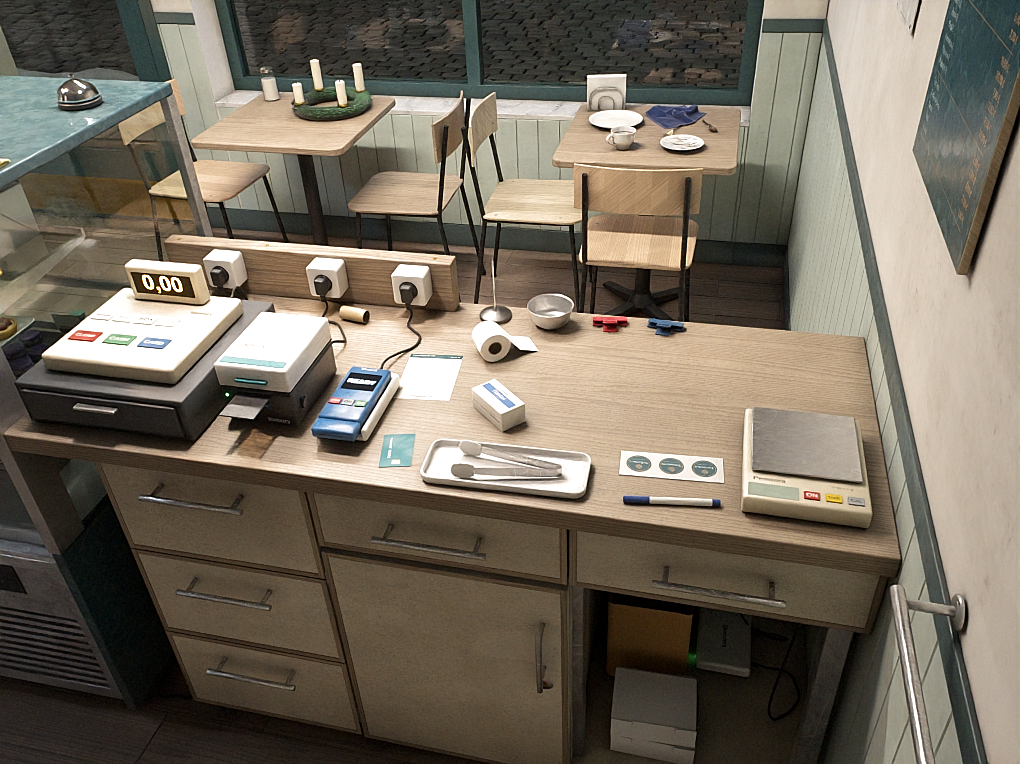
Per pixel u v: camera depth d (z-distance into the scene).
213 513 1.575
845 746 1.465
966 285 1.060
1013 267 0.904
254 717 2.069
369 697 1.803
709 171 2.828
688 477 1.361
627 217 3.193
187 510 1.588
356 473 1.407
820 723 1.557
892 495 1.307
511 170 3.815
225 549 1.629
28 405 1.530
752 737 1.828
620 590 1.426
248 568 1.644
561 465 1.394
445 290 1.790
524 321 1.775
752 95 3.524
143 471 1.553
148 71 3.978
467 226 4.025
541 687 1.565
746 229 3.707
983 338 0.974
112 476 1.583
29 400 1.522
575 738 1.775
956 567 0.983
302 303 1.879
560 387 1.578
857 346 1.643
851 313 1.856
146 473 1.555
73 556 1.753
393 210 3.343
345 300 1.869
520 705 1.686
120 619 1.922
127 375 1.492
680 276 2.877
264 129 3.335
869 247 1.706
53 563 1.744
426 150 3.860
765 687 1.924
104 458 1.510
